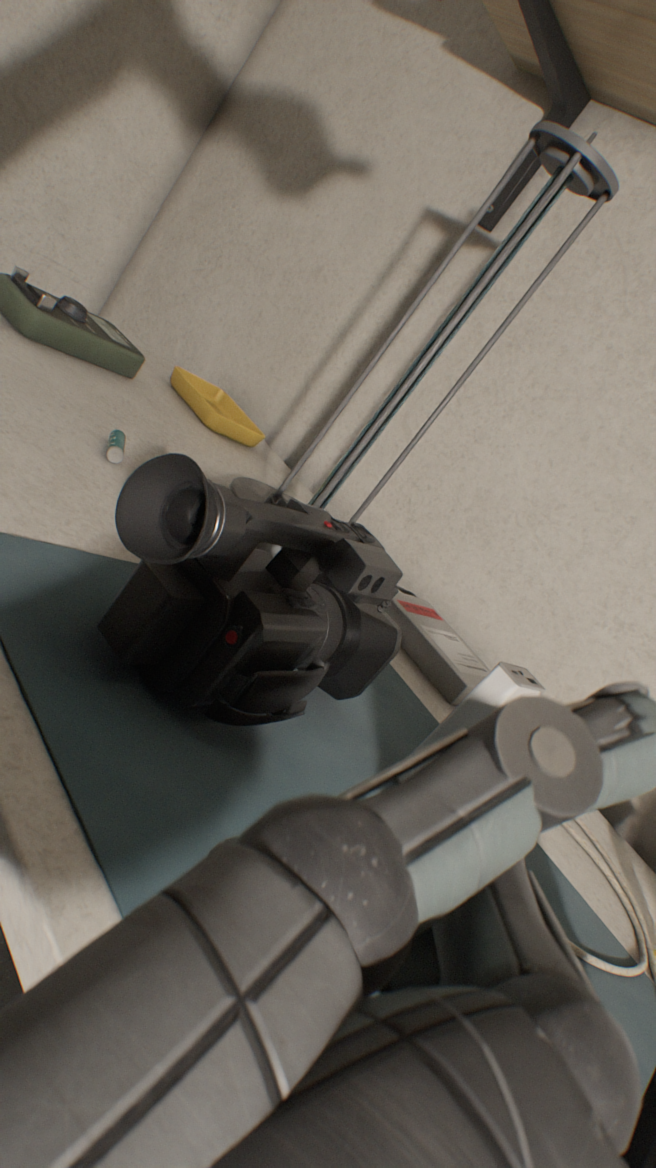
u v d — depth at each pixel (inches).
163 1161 2.41
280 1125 2.60
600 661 30.25
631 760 4.71
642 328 31.07
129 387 33.15
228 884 3.32
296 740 17.82
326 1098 2.70
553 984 3.50
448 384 36.51
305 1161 2.50
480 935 4.00
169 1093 2.53
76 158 48.24
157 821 12.65
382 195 40.79
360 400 39.75
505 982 3.61
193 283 49.88
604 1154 2.91
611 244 32.40
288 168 45.73
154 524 13.45
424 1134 2.63
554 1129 2.81
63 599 16.15
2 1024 2.84
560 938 4.44
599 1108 3.07
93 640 15.66
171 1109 2.50
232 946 3.00
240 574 15.69
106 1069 2.55
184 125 50.48
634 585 29.84
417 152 39.71
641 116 32.02
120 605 14.52
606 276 32.34
